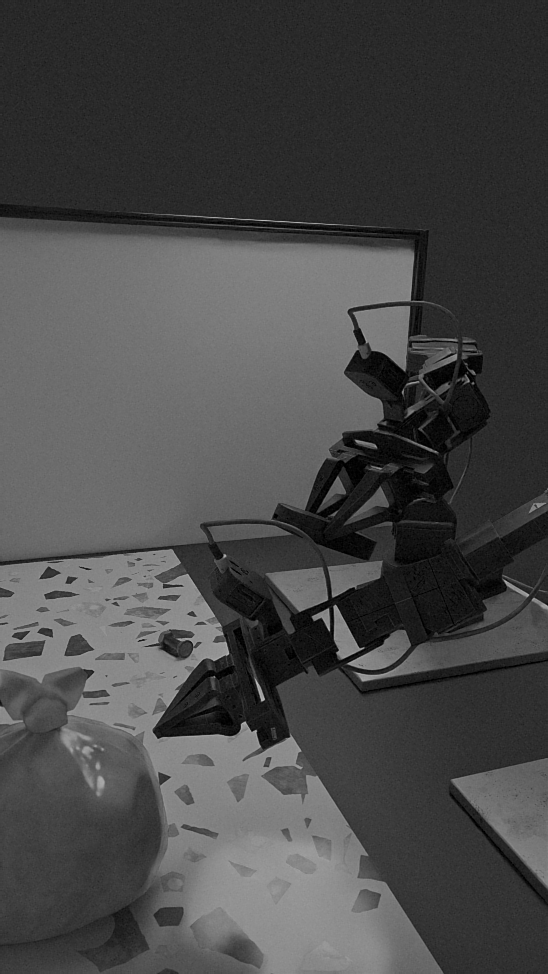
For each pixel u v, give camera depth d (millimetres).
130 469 1474
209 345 1465
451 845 742
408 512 1199
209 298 1441
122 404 1436
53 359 1372
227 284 1446
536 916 663
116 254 1363
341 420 1605
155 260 1389
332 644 641
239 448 1541
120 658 1082
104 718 934
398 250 1550
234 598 621
